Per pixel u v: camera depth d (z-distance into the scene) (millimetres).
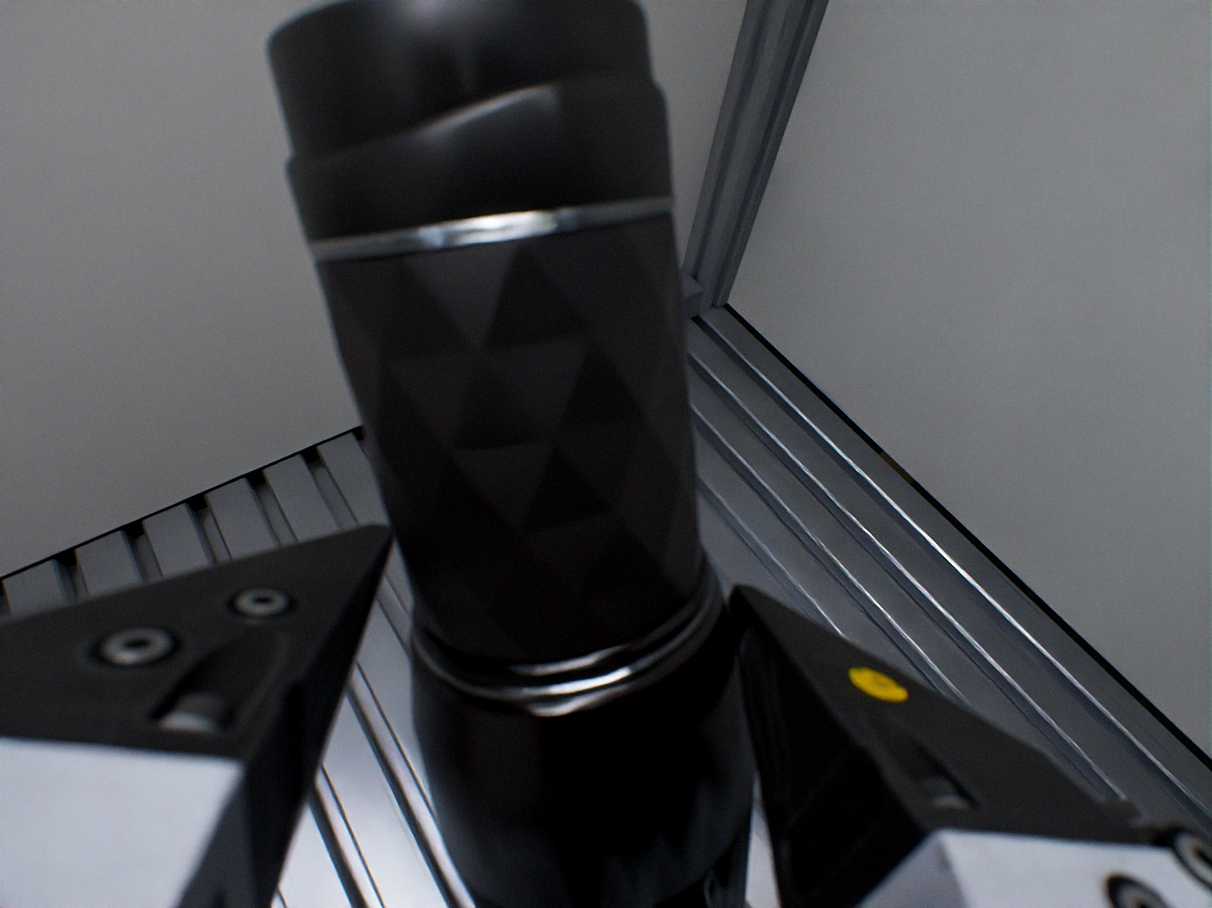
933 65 296
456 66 69
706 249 448
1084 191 270
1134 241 263
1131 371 285
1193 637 314
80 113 204
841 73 335
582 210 77
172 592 79
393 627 324
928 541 392
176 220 244
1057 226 284
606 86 75
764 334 472
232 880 57
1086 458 318
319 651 74
